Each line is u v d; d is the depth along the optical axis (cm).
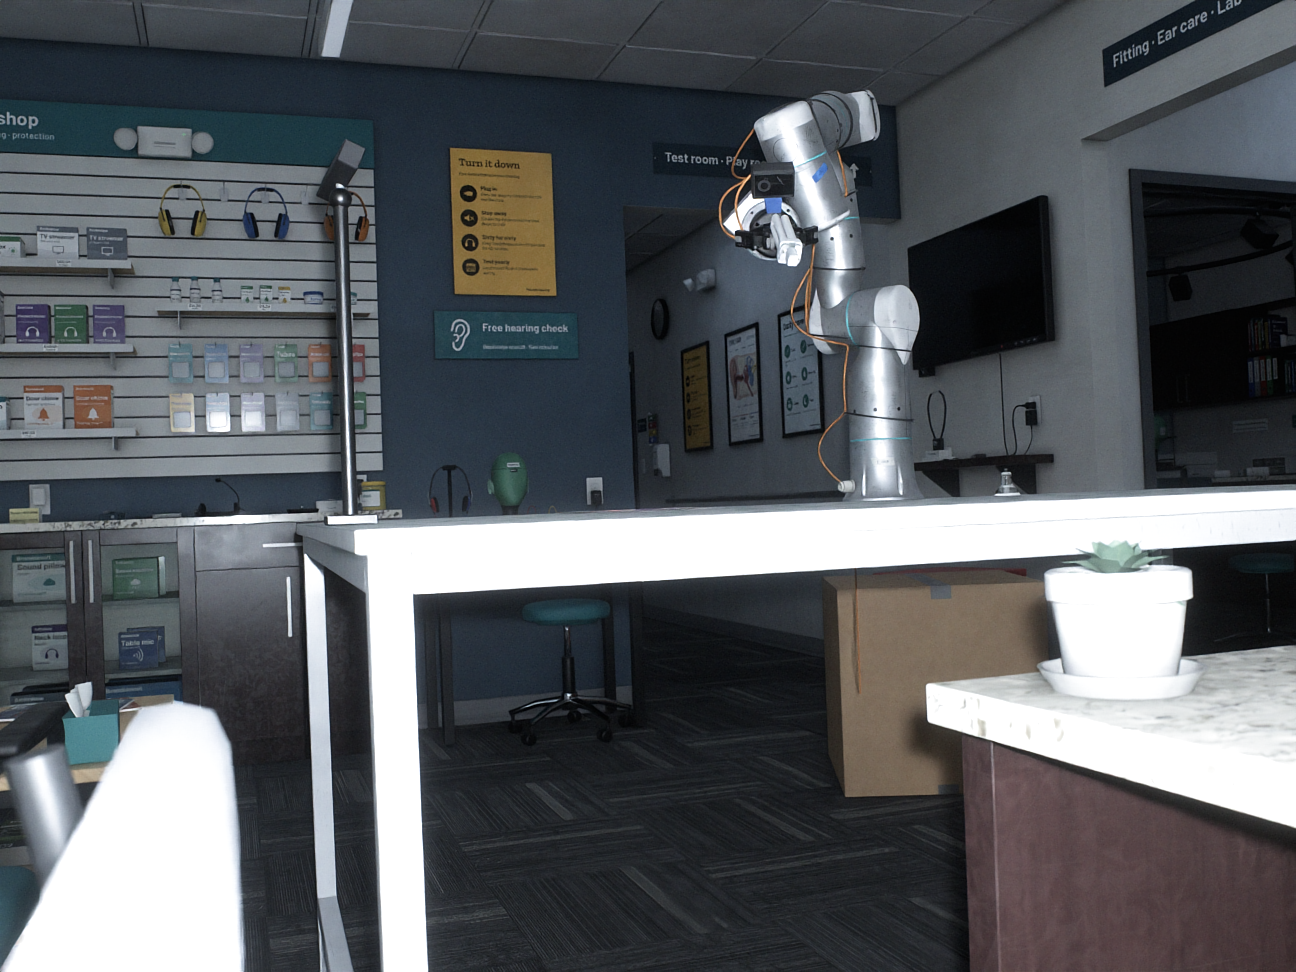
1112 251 455.7
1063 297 465.2
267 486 476.1
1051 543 111.8
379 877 92.6
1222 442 930.0
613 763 412.6
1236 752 63.4
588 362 521.5
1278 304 850.1
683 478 861.2
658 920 254.5
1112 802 92.1
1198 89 398.3
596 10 449.4
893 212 573.9
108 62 461.0
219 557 423.8
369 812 356.5
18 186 447.1
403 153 497.8
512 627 507.0
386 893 92.0
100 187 456.6
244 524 426.9
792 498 680.0
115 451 455.7
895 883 272.4
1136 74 423.1
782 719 482.6
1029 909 89.3
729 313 774.0
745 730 462.7
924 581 369.7
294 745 437.3
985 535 109.6
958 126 527.6
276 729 428.3
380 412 489.2
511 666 506.3
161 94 467.2
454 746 452.9
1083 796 91.2
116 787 29.4
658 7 449.7
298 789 389.9
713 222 794.3
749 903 263.1
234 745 430.5
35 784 43.5
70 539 407.9
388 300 494.0
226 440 469.2
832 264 240.1
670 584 893.4
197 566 421.2
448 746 451.9
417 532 92.6
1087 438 454.7
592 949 239.1
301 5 433.4
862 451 237.1
